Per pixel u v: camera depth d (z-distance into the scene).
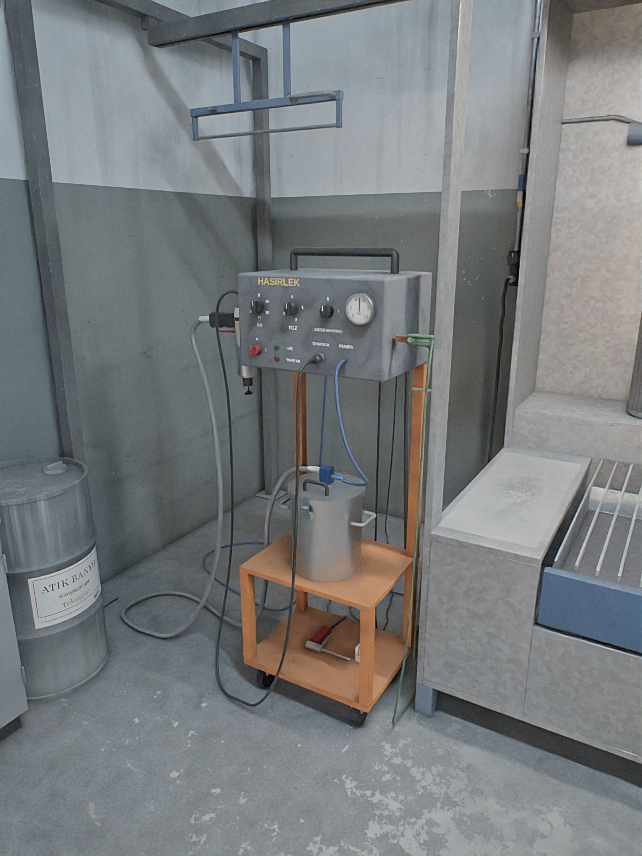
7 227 1.973
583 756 1.694
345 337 1.505
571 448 2.259
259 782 1.616
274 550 1.920
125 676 2.005
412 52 2.526
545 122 2.084
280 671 1.859
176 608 2.368
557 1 1.988
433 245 2.684
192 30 2.120
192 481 2.929
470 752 1.708
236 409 3.140
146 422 2.617
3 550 1.749
